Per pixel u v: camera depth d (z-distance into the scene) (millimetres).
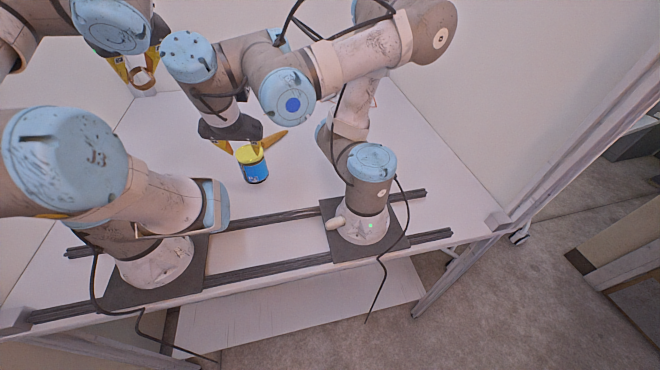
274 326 1035
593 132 412
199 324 1034
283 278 516
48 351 658
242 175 717
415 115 962
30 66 596
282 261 518
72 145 161
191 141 819
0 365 555
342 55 286
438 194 684
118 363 878
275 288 1141
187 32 304
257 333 1016
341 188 691
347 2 960
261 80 263
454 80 758
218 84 329
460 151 782
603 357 1181
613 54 395
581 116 450
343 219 524
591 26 416
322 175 724
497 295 1367
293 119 282
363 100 447
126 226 361
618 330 1262
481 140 690
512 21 549
